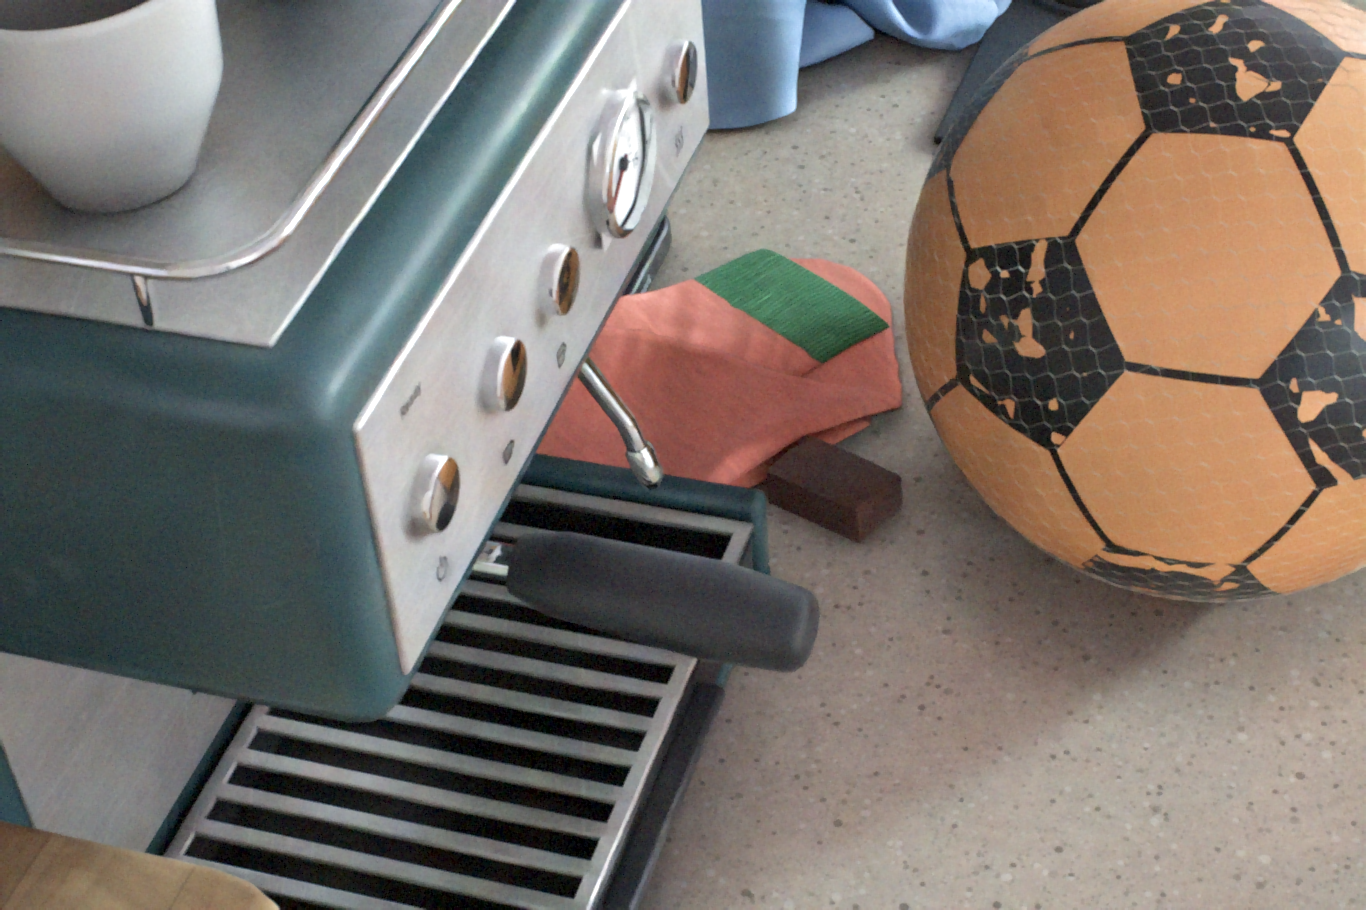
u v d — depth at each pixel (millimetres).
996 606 882
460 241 561
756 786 824
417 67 595
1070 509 787
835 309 1008
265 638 558
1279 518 763
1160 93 751
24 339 525
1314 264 729
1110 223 744
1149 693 845
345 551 534
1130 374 745
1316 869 782
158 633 569
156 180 550
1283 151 735
